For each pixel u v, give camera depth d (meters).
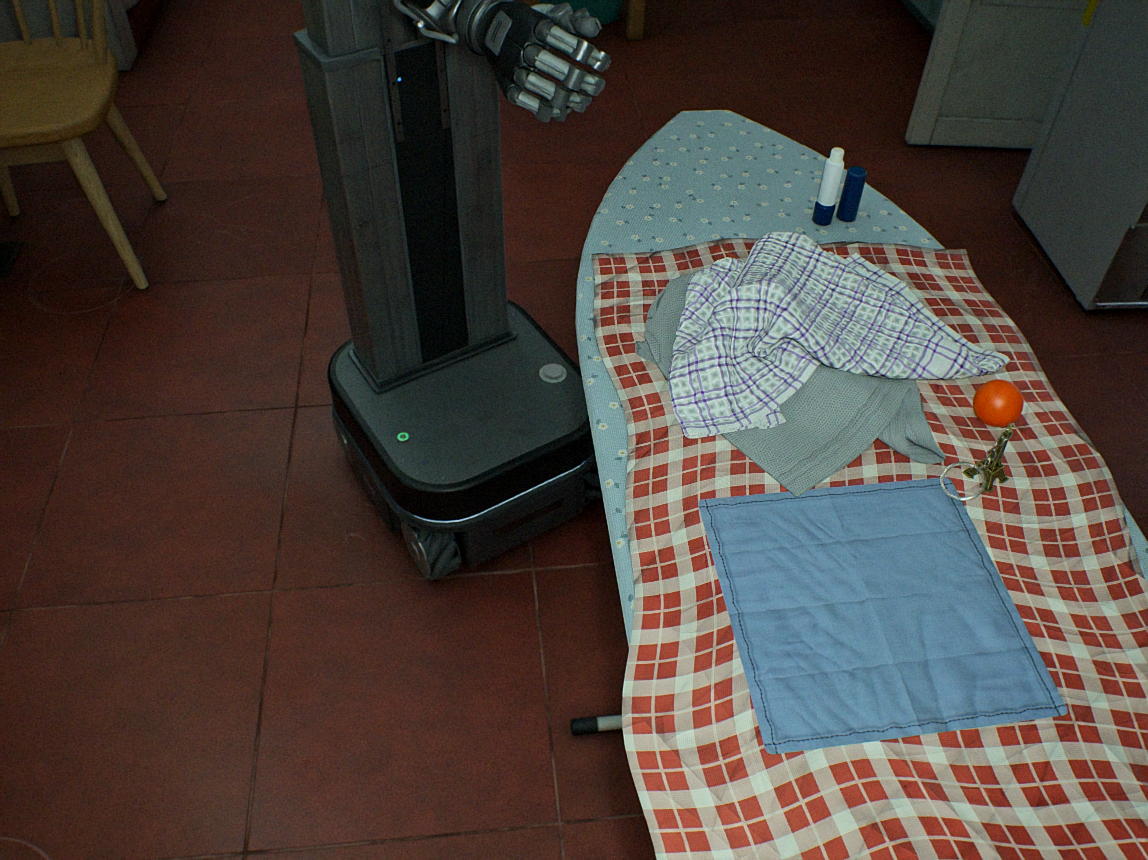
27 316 2.119
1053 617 0.607
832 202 0.893
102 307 2.144
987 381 0.761
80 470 1.805
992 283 2.271
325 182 1.407
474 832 1.350
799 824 0.513
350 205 1.360
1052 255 2.307
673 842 0.504
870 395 0.717
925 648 0.589
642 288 0.834
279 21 3.227
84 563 1.656
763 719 0.555
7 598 1.601
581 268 0.859
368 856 1.322
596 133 2.721
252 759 1.416
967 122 2.645
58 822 1.339
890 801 0.522
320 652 1.546
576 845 1.340
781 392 0.718
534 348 1.701
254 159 2.595
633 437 0.710
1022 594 0.619
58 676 1.502
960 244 2.380
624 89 2.913
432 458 1.515
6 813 1.345
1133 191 1.982
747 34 3.214
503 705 1.488
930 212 2.478
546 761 1.426
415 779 1.402
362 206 1.372
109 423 1.893
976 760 0.539
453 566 1.603
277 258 2.282
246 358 2.033
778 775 0.532
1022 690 0.570
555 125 2.749
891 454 0.704
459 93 1.342
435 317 1.589
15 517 1.722
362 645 1.557
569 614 1.607
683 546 0.642
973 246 2.376
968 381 0.761
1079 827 0.511
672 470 0.689
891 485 0.682
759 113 2.826
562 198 2.483
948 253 0.882
